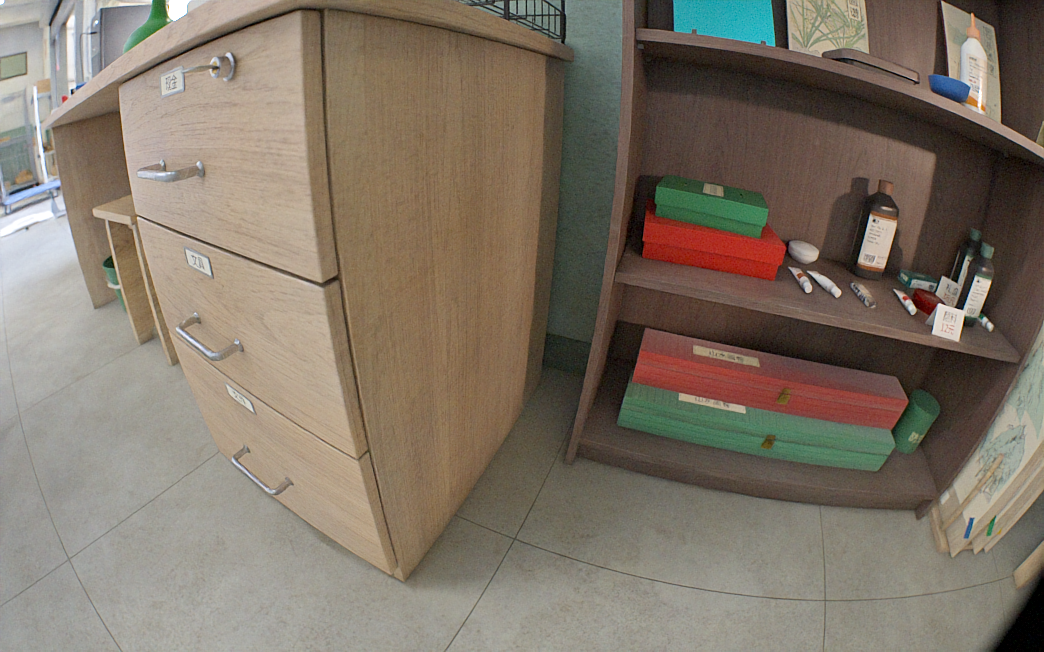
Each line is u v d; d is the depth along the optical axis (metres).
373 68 0.282
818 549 0.403
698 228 0.572
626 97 0.477
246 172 0.289
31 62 3.701
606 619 0.414
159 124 0.352
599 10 0.695
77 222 1.100
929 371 0.478
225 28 0.240
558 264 0.929
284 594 0.450
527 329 0.769
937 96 0.242
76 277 1.451
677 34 0.424
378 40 0.279
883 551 0.320
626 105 0.481
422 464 0.475
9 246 1.866
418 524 0.500
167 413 0.792
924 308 0.375
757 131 0.614
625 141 0.497
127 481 0.580
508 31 0.435
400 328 0.379
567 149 0.831
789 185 0.610
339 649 0.376
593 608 0.436
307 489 0.461
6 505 0.382
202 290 0.404
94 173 1.133
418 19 0.299
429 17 0.302
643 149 0.743
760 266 0.531
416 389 0.427
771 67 0.445
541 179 0.679
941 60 0.328
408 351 0.399
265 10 0.210
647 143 0.735
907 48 0.374
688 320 0.800
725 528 0.520
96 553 0.402
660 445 0.647
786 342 0.691
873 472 0.433
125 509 0.517
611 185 0.810
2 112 3.465
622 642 0.371
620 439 0.675
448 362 0.486
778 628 0.302
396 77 0.307
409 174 0.349
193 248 0.384
